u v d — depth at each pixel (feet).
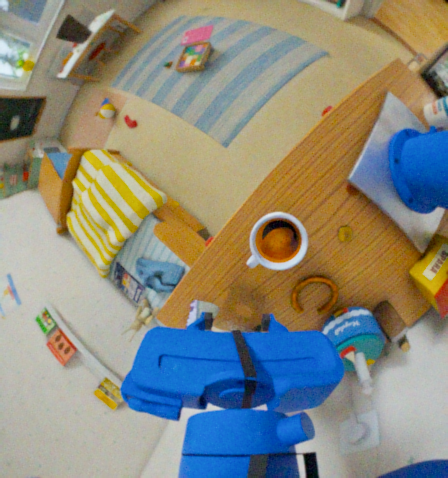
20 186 2.123
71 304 2.564
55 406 1.077
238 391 0.341
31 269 2.067
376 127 0.379
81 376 1.891
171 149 2.959
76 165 2.338
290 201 0.669
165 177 3.267
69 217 2.783
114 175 2.233
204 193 3.236
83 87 2.108
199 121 2.574
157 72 2.037
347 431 0.539
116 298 3.490
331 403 0.883
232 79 2.020
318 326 0.901
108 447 1.235
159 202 2.543
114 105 2.566
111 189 2.241
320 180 0.596
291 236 0.597
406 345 0.455
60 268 2.741
